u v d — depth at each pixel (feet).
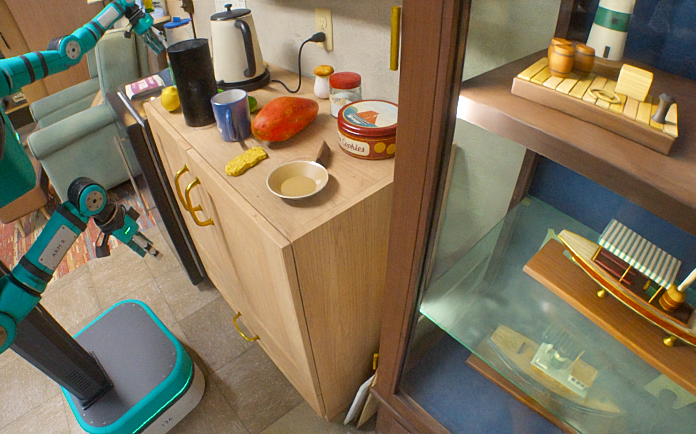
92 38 3.050
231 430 3.622
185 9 5.184
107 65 5.291
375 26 2.640
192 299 5.050
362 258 2.388
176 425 3.613
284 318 2.475
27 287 1.661
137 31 3.699
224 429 3.626
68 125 5.262
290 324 2.423
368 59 2.869
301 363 2.806
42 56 2.554
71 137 5.342
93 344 3.484
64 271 5.373
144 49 5.798
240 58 3.153
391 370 1.854
